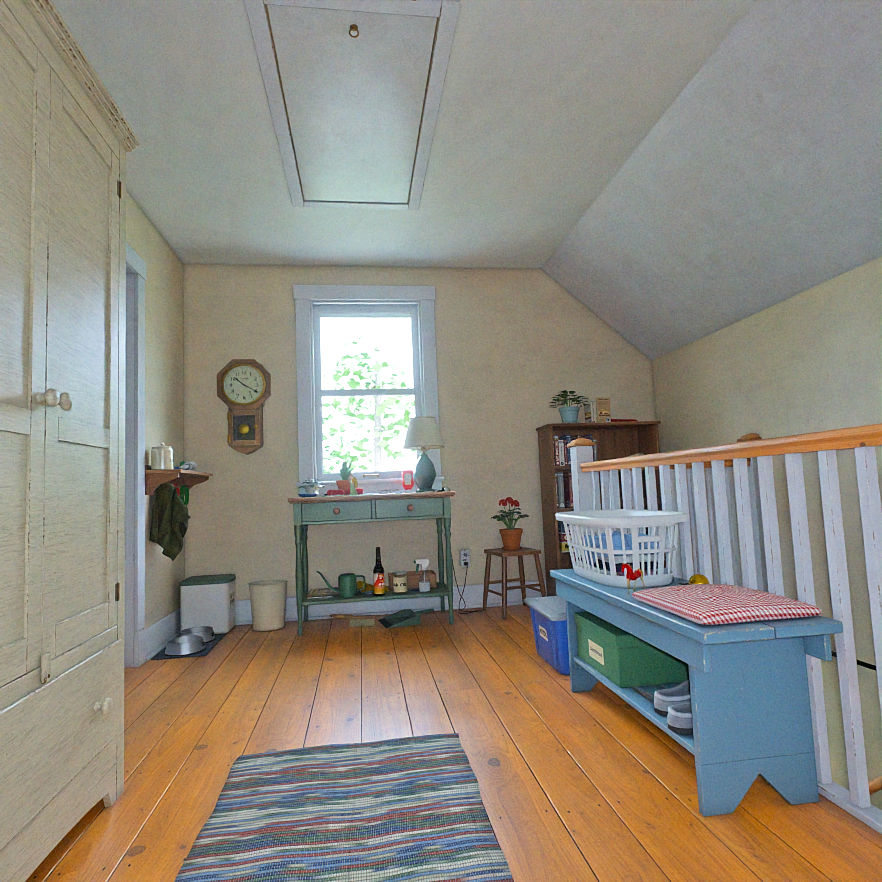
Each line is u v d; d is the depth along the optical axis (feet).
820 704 4.894
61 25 4.408
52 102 4.426
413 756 5.764
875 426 4.191
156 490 10.326
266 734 6.490
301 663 9.177
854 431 4.363
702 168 8.544
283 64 6.927
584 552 6.933
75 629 4.541
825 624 4.490
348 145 8.594
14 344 3.881
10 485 3.790
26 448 3.984
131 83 7.172
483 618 11.800
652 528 7.159
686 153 8.508
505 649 9.481
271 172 9.272
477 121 8.198
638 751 5.711
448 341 13.397
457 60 7.014
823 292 8.843
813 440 4.758
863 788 4.486
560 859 4.117
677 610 4.850
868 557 4.331
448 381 13.314
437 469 13.041
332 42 6.620
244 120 7.966
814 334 9.041
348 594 11.364
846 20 5.931
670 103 7.980
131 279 9.835
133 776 5.630
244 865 4.165
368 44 6.672
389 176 9.486
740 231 9.055
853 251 8.067
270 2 6.027
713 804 4.575
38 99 4.228
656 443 12.902
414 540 12.889
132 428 9.629
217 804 4.996
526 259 13.269
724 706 4.658
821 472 4.748
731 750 4.634
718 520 6.138
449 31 6.507
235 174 9.286
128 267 9.605
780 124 7.256
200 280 12.727
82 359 4.836
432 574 12.050
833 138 6.981
